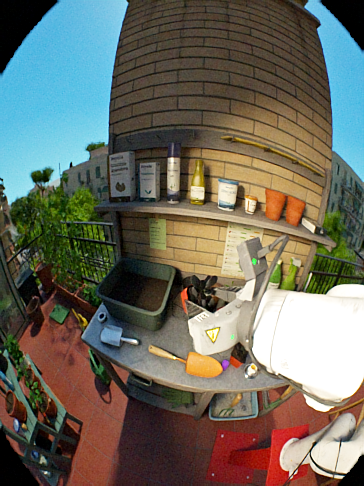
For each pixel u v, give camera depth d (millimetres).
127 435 619
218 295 286
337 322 53
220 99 461
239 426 730
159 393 860
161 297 675
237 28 251
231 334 151
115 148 582
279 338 96
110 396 844
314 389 61
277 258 102
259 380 406
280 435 238
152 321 542
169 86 459
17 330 705
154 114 523
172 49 364
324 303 73
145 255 834
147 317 533
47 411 258
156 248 796
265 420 713
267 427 654
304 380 66
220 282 799
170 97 483
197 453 581
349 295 79
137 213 733
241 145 510
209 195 645
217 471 438
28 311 901
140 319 554
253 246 150
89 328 524
